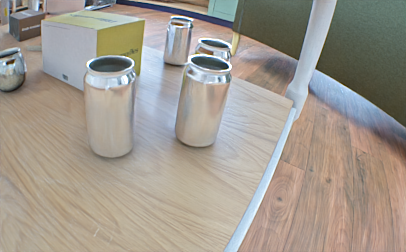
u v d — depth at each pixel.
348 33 0.861
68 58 0.410
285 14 1.083
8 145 0.266
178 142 0.356
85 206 0.230
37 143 0.288
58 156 0.280
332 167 0.687
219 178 0.308
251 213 0.289
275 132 0.425
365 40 0.805
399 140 0.973
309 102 1.090
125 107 0.265
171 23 0.545
